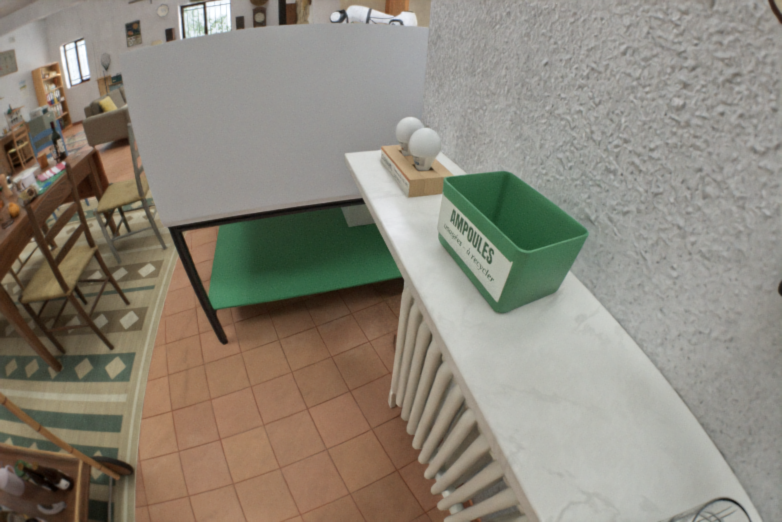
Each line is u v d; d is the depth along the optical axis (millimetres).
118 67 5381
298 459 1004
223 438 1024
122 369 1163
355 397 1251
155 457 881
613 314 353
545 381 281
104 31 4709
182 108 776
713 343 210
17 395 812
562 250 318
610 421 236
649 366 282
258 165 967
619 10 254
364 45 855
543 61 400
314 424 1135
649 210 288
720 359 199
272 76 824
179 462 894
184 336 1400
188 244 2004
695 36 179
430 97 778
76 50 4668
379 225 515
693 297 238
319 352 1426
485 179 443
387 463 1020
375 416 1184
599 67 312
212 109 813
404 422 1167
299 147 981
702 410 210
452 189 393
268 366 1335
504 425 246
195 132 831
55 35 4055
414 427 955
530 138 469
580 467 203
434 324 348
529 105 454
